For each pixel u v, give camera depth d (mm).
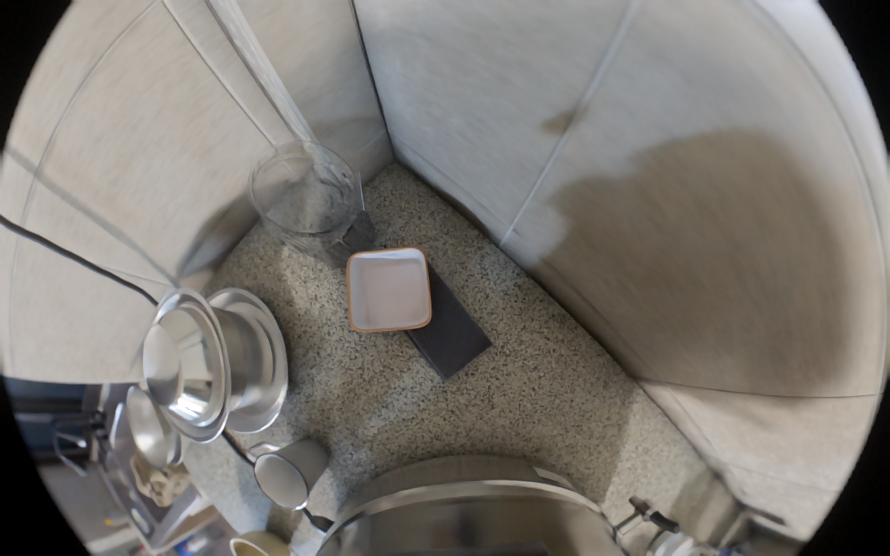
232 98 219
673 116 83
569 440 312
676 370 220
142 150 154
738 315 111
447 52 158
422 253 313
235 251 384
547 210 228
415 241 384
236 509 265
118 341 219
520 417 324
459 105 202
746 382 124
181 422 206
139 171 164
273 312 360
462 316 343
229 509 262
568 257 258
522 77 136
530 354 345
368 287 347
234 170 295
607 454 302
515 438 316
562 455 306
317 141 271
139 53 80
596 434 312
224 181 292
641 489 277
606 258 208
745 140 57
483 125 202
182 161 214
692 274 135
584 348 344
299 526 269
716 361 153
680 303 161
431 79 197
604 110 113
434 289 353
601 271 228
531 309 359
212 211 304
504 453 311
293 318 358
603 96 107
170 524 237
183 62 134
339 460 307
